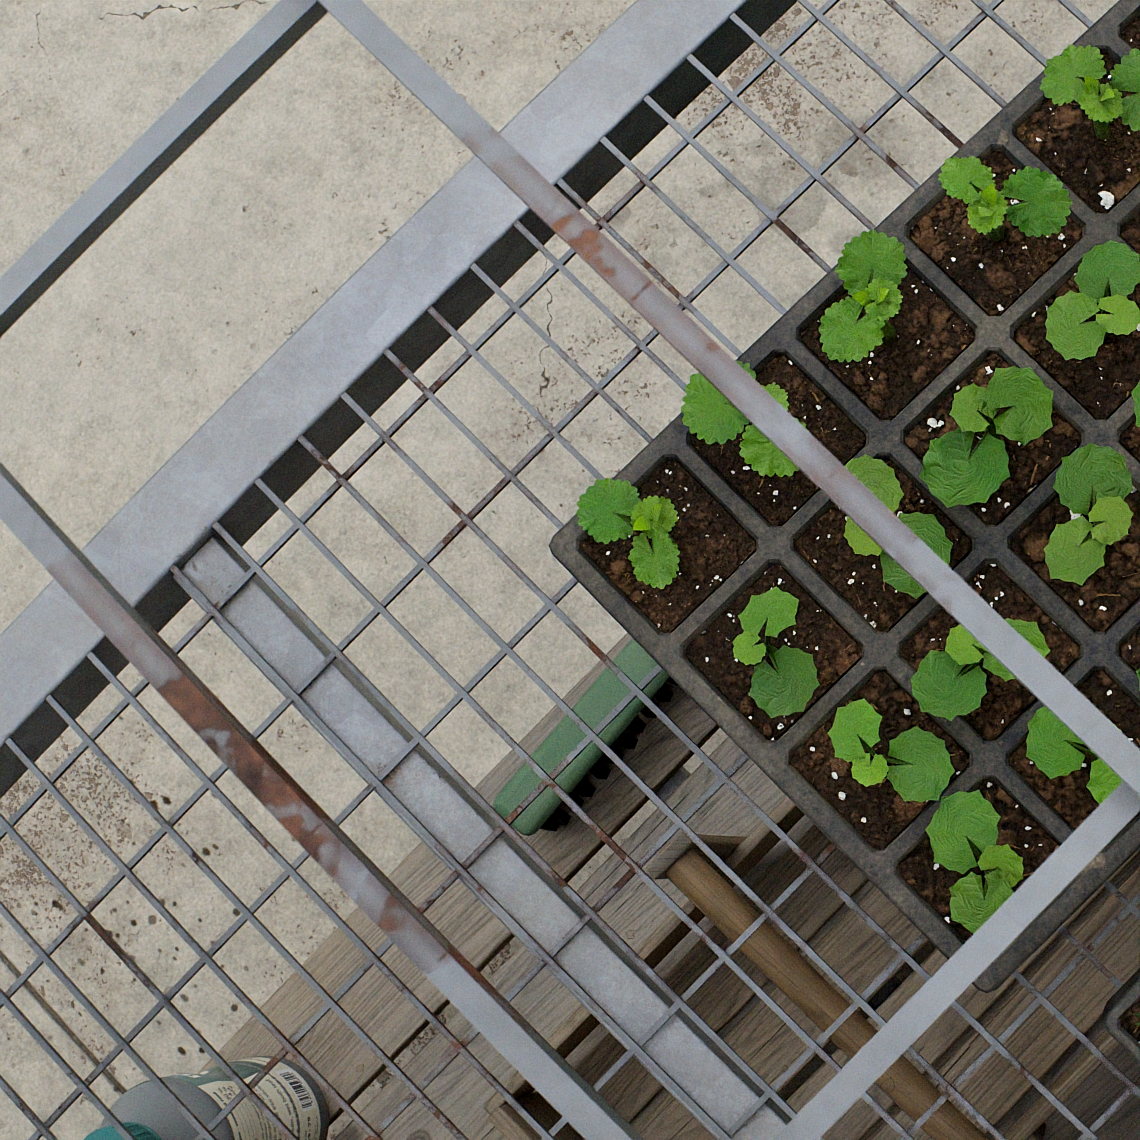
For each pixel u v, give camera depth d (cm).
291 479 83.9
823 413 75.8
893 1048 16.1
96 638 80.6
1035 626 71.5
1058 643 74.9
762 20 86.4
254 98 166.5
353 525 162.2
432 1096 135.4
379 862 159.1
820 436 75.7
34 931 158.4
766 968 113.3
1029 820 74.2
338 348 82.0
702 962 135.6
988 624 16.2
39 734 82.3
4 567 161.9
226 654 161.0
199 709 16.2
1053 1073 135.5
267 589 82.3
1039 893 16.3
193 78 166.7
